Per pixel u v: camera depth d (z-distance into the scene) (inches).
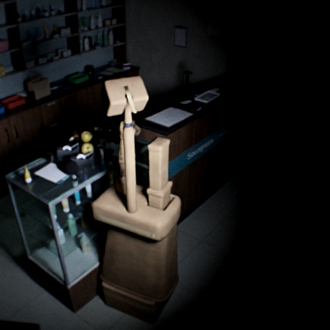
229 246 120.67
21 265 111.64
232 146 144.63
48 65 156.47
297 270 110.54
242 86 129.92
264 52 138.82
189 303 100.67
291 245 120.47
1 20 129.94
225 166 145.62
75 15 149.13
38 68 152.78
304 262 113.41
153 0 159.01
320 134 138.67
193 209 136.11
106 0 168.72
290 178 135.04
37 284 105.27
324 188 147.58
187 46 159.47
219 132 130.42
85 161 89.08
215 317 96.36
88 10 152.34
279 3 125.93
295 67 133.66
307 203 140.72
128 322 94.95
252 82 134.31
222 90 125.63
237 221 131.76
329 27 118.61
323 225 129.02
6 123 131.11
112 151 92.05
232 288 105.19
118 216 78.34
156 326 93.96
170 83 174.49
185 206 128.75
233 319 95.61
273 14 129.39
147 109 191.07
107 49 181.58
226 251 118.66
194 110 109.76
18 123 135.56
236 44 144.70
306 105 137.61
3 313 95.12
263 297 101.89
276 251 118.22
